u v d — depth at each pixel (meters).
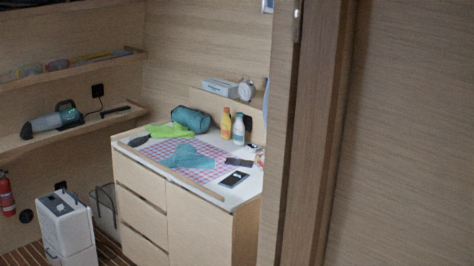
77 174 2.797
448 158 0.549
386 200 0.629
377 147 0.617
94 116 2.663
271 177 0.700
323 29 0.567
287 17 0.600
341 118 0.641
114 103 2.861
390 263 0.651
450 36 0.506
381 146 0.612
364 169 0.641
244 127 2.248
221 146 2.260
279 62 0.629
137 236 2.362
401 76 0.565
